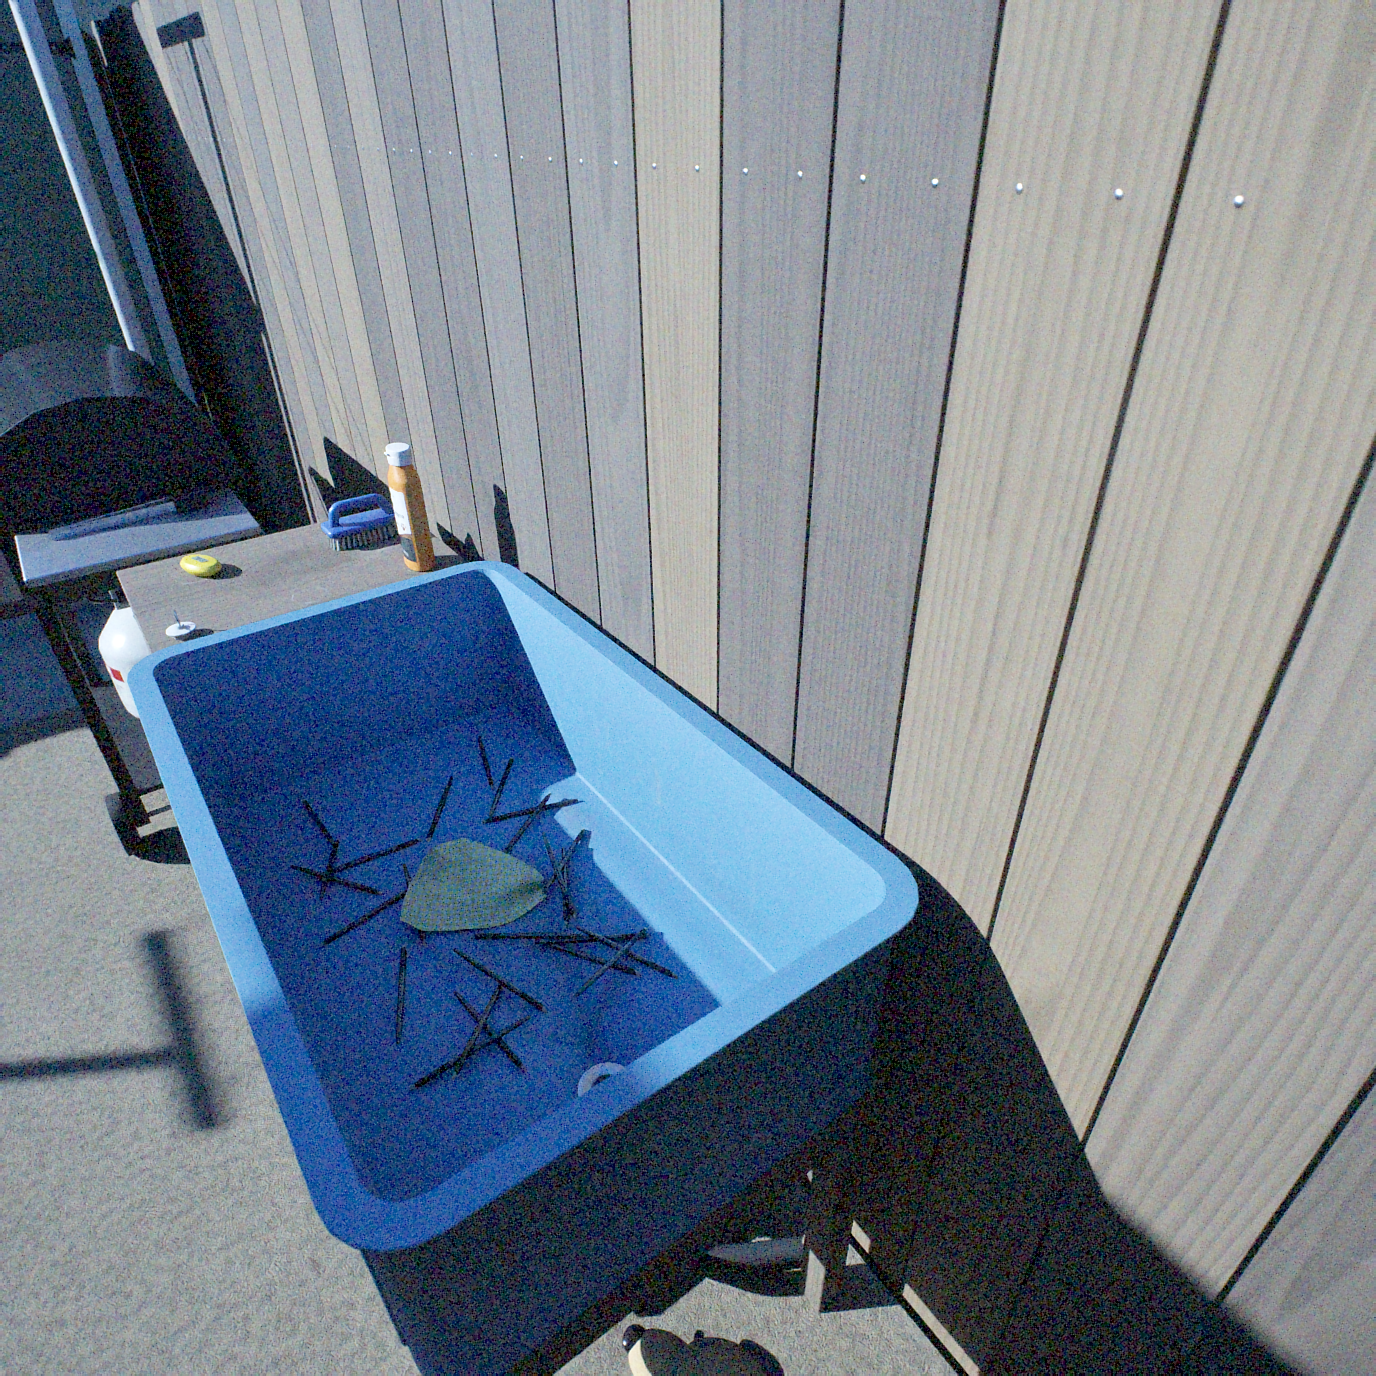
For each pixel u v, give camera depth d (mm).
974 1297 1090
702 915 1193
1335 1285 662
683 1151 790
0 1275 1315
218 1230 1362
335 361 1992
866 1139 1049
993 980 863
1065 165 551
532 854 1297
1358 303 455
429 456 1691
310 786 1436
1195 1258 768
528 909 1201
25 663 2792
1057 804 725
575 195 999
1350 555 495
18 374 1827
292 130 1708
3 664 2789
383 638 1418
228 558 1557
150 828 2135
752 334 836
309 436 2443
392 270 1527
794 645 945
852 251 708
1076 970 769
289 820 1368
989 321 629
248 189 2105
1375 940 554
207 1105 1535
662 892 1230
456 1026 1055
